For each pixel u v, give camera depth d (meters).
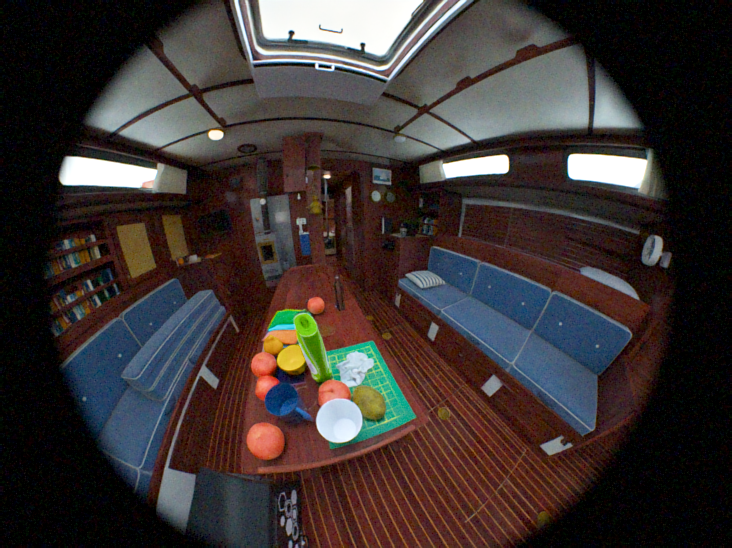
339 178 2.425
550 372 0.363
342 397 0.261
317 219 1.156
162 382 0.261
